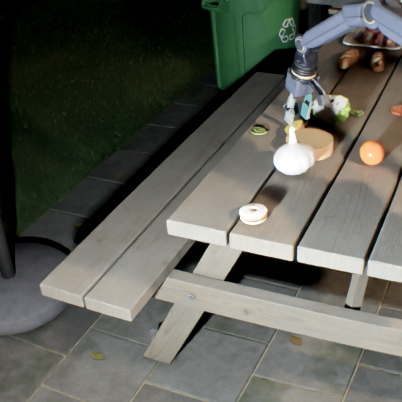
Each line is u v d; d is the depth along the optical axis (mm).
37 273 2459
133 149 3440
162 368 2126
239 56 3740
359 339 1690
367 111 1909
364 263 1331
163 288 1899
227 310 1836
